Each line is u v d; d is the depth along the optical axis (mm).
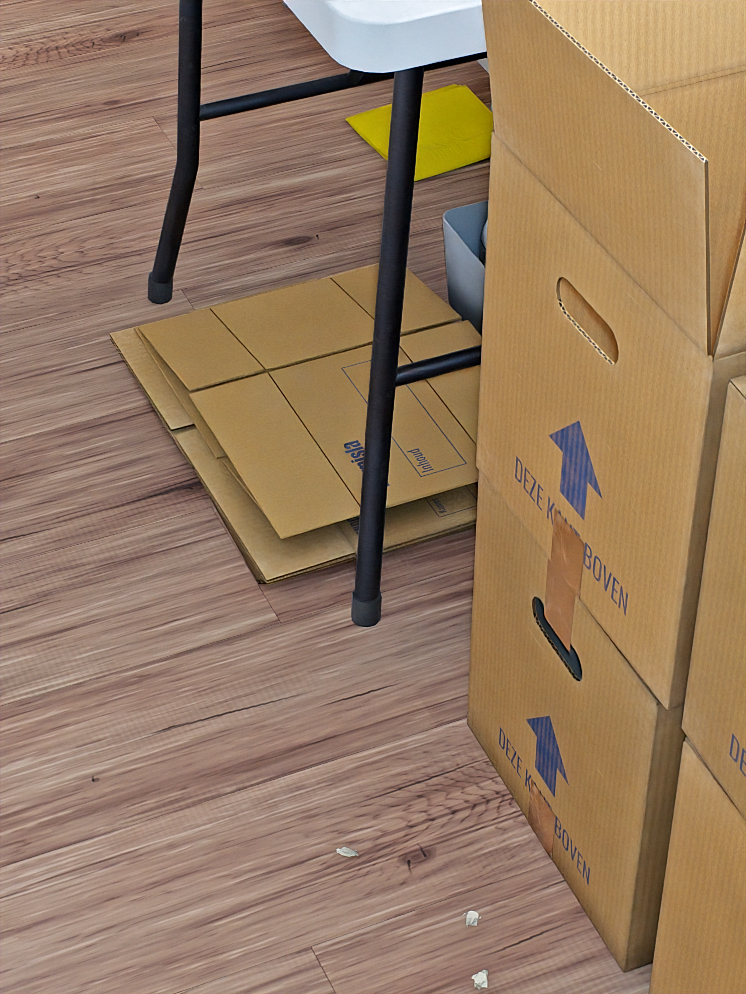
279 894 2010
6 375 2577
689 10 1747
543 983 1938
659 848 1851
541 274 1713
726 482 1535
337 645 2249
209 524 2385
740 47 1784
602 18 1717
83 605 2290
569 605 1845
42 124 2987
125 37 3163
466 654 2240
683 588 1641
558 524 1812
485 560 2003
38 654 2237
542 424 1789
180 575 2325
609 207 1570
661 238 1509
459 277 2619
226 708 2182
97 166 2911
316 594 2305
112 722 2167
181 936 1974
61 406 2535
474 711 2135
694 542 1614
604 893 1936
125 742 2148
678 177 1447
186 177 2546
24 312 2669
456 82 3076
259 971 1946
